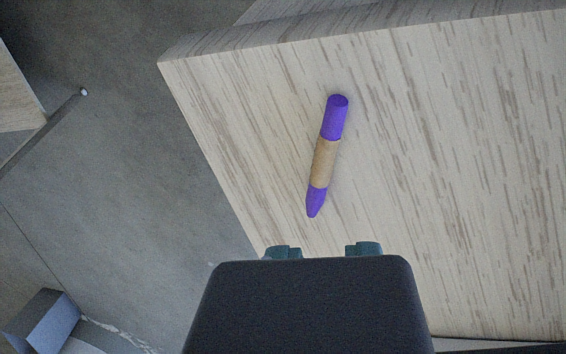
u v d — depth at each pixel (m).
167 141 1.965
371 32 0.297
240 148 0.386
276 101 0.350
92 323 3.103
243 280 0.099
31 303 3.012
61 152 2.256
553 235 0.326
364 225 0.383
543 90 0.277
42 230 2.706
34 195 2.542
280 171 0.384
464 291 0.383
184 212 2.164
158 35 1.699
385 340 0.079
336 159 0.359
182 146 1.950
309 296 0.092
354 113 0.333
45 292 3.053
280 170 0.384
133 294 2.710
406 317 0.084
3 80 1.850
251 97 0.356
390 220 0.371
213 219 2.119
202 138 0.395
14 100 1.890
